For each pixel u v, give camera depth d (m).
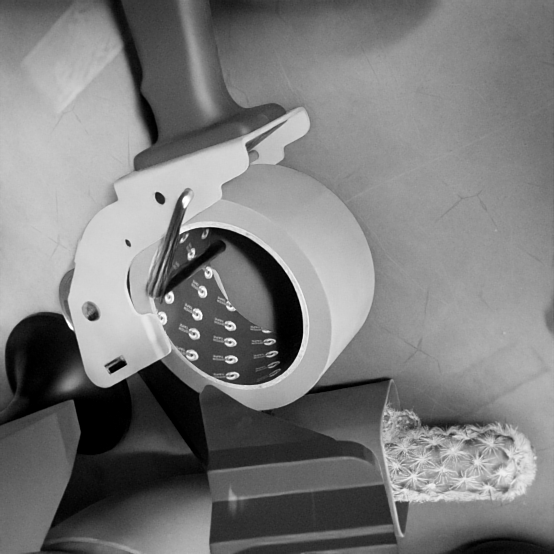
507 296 0.358
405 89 0.346
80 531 0.364
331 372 0.416
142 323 0.379
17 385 0.494
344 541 0.129
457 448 0.362
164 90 0.348
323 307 0.337
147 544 0.348
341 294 0.346
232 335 0.408
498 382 0.375
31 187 0.466
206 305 0.410
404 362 0.394
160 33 0.338
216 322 0.409
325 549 0.128
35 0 0.418
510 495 0.357
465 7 0.323
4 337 0.524
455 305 0.371
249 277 0.418
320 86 0.363
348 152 0.368
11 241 0.489
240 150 0.320
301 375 0.356
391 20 0.338
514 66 0.322
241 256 0.416
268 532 0.131
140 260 0.372
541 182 0.334
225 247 0.414
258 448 0.142
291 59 0.365
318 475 0.139
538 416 0.371
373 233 0.377
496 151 0.337
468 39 0.327
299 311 0.411
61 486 0.204
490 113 0.333
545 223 0.339
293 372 0.357
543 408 0.369
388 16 0.338
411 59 0.340
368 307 0.381
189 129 0.348
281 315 0.417
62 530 0.373
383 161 0.362
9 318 0.515
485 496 0.365
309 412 0.384
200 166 0.331
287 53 0.364
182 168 0.336
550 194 0.334
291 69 0.366
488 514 0.403
